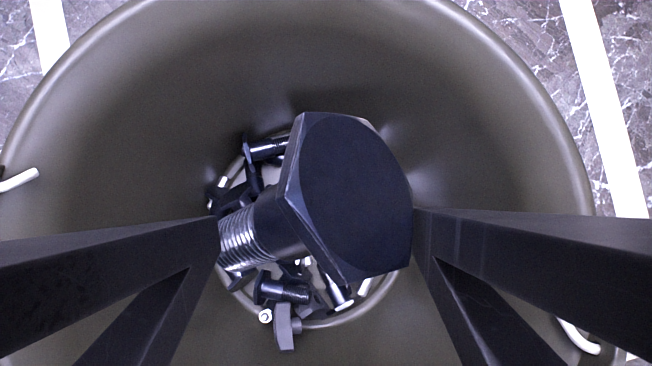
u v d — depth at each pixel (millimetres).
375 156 91
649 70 449
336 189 78
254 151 385
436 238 85
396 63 254
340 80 309
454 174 305
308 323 435
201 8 220
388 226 86
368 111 350
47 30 449
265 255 100
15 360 205
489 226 62
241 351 361
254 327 410
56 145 220
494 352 68
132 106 248
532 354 67
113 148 257
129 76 230
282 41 258
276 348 388
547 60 449
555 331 212
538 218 63
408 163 382
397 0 214
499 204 257
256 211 94
